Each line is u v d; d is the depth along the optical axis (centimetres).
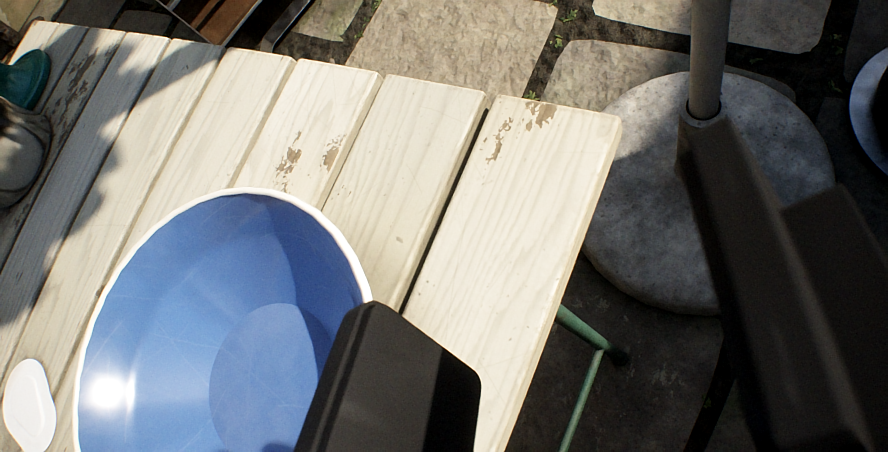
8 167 42.0
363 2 142.1
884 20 90.1
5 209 45.4
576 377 90.4
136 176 38.9
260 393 27.7
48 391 34.7
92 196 40.3
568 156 26.5
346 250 22.6
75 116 45.7
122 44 46.5
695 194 5.6
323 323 27.6
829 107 89.3
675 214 86.4
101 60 47.0
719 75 58.2
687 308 84.2
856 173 84.2
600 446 85.4
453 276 26.6
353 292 23.6
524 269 25.4
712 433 80.0
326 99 34.0
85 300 36.5
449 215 27.8
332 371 8.4
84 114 45.0
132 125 41.3
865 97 85.4
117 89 44.1
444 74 123.3
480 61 120.7
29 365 36.3
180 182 36.6
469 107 29.7
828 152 82.5
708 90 60.6
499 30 121.7
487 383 24.2
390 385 8.6
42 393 35.0
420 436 8.6
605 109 99.1
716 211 5.0
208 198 26.9
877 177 82.7
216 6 139.4
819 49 93.3
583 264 96.6
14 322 39.3
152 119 40.5
